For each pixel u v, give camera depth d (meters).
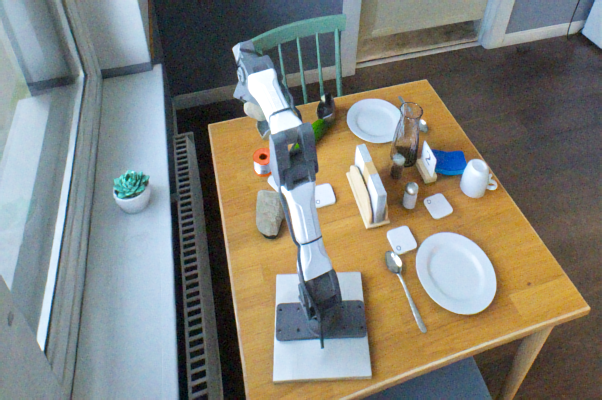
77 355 1.001
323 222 1.341
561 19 3.243
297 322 1.120
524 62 3.072
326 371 1.058
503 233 1.337
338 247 1.286
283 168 1.023
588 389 1.709
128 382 0.967
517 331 1.149
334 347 1.093
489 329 1.148
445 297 1.184
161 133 1.450
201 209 1.600
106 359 0.996
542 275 1.252
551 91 2.866
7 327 0.724
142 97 1.568
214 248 2.035
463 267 1.251
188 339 1.224
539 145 2.533
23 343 0.773
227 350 1.749
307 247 1.050
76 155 1.238
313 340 1.102
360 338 1.108
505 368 1.739
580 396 1.692
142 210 1.249
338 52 2.012
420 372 1.084
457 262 1.260
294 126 1.042
